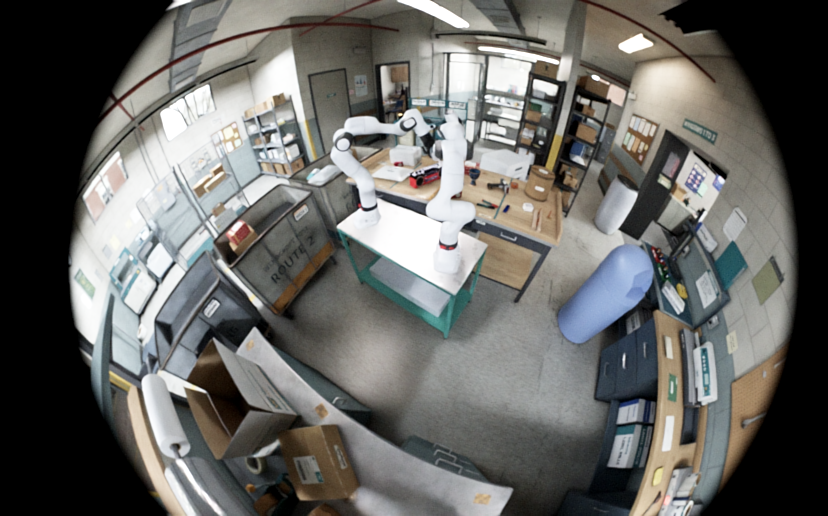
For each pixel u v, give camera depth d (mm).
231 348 931
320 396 643
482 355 1626
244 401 542
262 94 2616
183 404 297
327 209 1849
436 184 1694
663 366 641
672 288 933
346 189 1938
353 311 1863
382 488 431
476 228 1552
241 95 2406
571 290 2036
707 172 1592
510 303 1949
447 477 474
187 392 273
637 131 2100
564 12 1169
